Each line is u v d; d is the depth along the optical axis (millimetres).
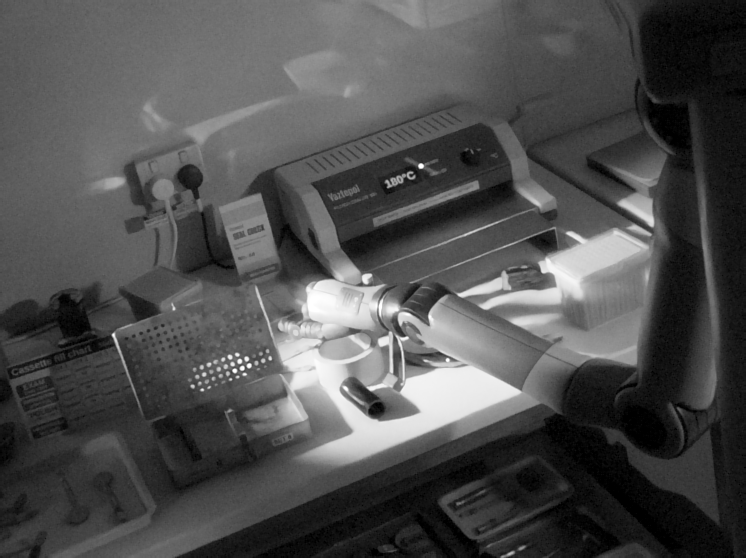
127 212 2317
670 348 1423
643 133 2458
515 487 2652
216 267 2391
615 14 1099
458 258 2125
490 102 2508
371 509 2692
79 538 1746
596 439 2824
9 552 1751
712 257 1109
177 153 2280
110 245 2328
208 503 1762
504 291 2098
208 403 1928
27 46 2149
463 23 2427
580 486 2619
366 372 1929
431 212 2296
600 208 2282
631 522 2494
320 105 2380
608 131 2562
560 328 1966
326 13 2320
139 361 1903
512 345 1655
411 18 2384
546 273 2121
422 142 2320
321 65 2353
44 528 1783
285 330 1942
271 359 1951
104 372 1992
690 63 985
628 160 2372
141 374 1904
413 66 2421
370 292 1853
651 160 2353
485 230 2192
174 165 2286
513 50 2486
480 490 2634
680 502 2530
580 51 2541
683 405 1468
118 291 2365
